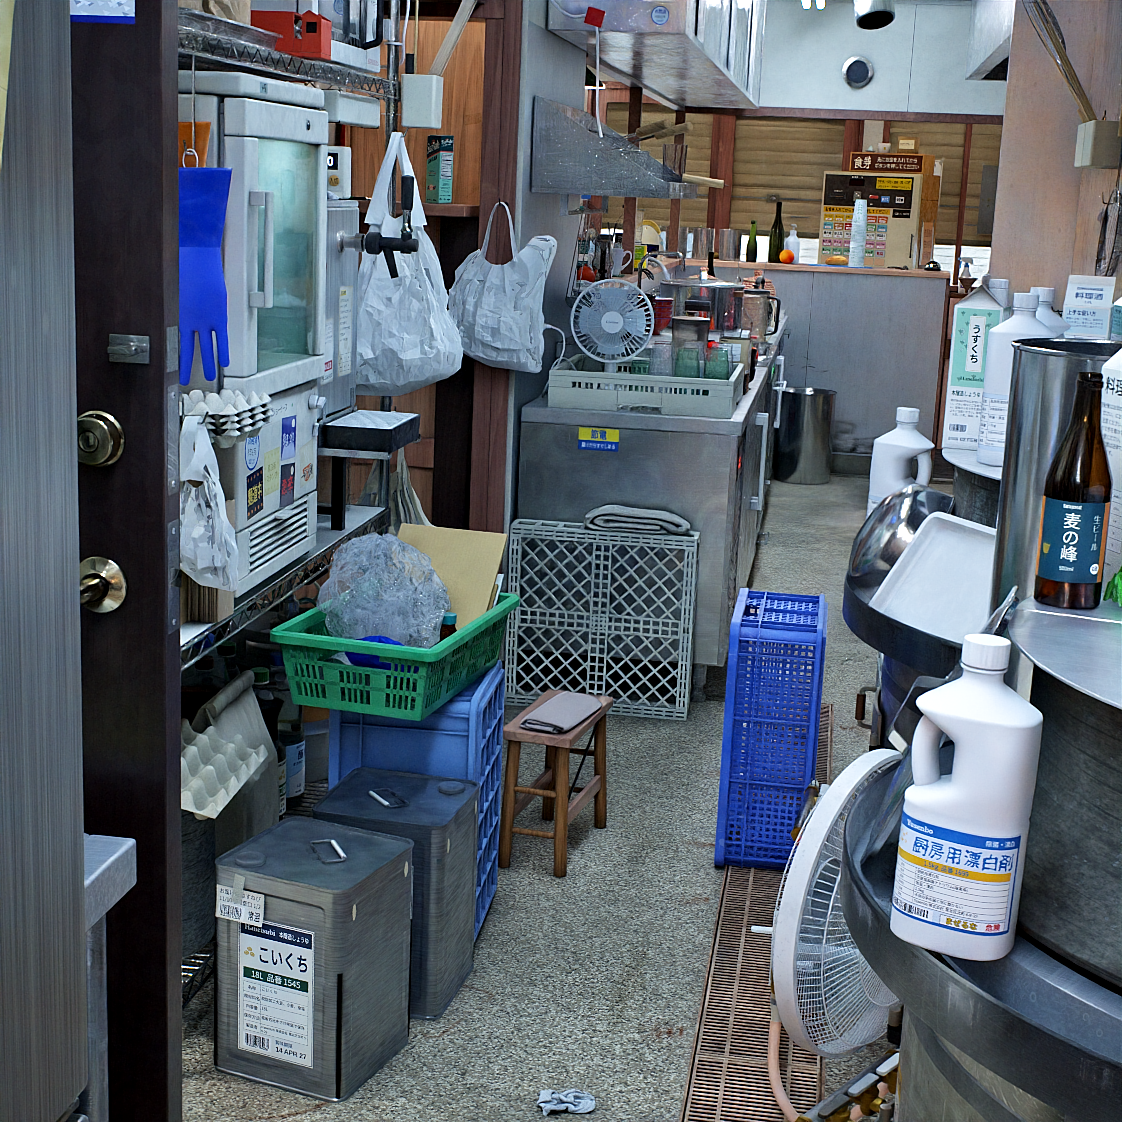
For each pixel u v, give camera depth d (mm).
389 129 3565
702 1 5165
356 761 3124
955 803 1519
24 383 987
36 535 1017
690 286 6098
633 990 3059
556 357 5206
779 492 8253
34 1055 1069
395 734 3103
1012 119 4990
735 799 3591
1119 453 1923
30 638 1019
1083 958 1512
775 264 8709
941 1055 1687
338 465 3438
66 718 1077
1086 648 1707
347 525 3521
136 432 1558
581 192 4576
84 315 1543
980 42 6775
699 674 4783
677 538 4532
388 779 3071
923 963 1552
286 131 2816
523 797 3639
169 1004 1679
